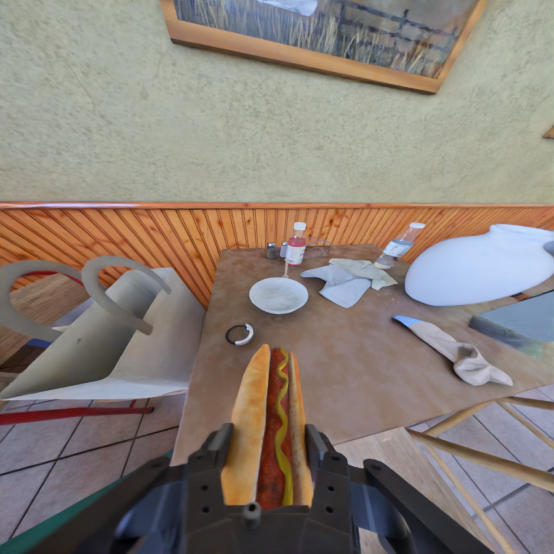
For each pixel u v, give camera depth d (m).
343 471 0.069
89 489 0.503
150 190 0.456
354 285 0.420
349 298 0.397
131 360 0.239
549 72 0.433
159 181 0.444
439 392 0.237
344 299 0.396
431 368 0.267
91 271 0.211
